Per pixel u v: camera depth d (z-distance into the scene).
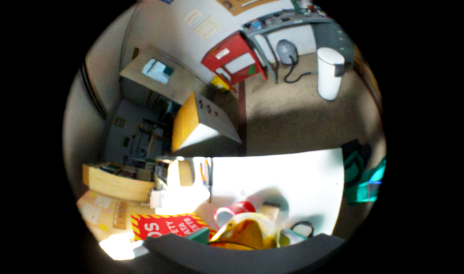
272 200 0.207
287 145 0.968
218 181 0.348
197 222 0.310
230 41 0.823
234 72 1.724
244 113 1.528
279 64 1.274
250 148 1.286
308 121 0.846
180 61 1.489
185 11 0.455
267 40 0.961
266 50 1.165
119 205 0.400
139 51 0.928
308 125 0.839
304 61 0.927
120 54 0.641
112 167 0.777
